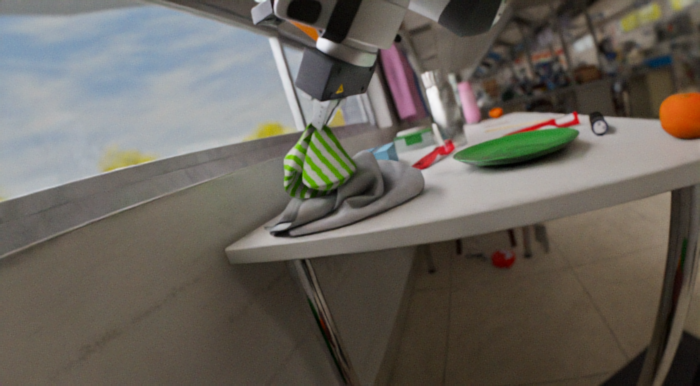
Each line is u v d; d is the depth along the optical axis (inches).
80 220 10.91
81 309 7.82
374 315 33.35
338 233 11.57
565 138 12.66
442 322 40.65
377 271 37.40
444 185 13.59
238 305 15.44
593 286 32.50
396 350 37.90
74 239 8.28
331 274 26.23
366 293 32.58
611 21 259.97
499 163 12.42
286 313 19.13
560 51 424.31
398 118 78.39
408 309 47.27
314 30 11.11
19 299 5.87
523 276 43.19
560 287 36.14
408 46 225.27
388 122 67.10
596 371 20.57
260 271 17.92
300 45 41.78
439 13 10.54
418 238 10.08
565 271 38.98
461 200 10.57
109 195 12.67
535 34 154.91
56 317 6.86
